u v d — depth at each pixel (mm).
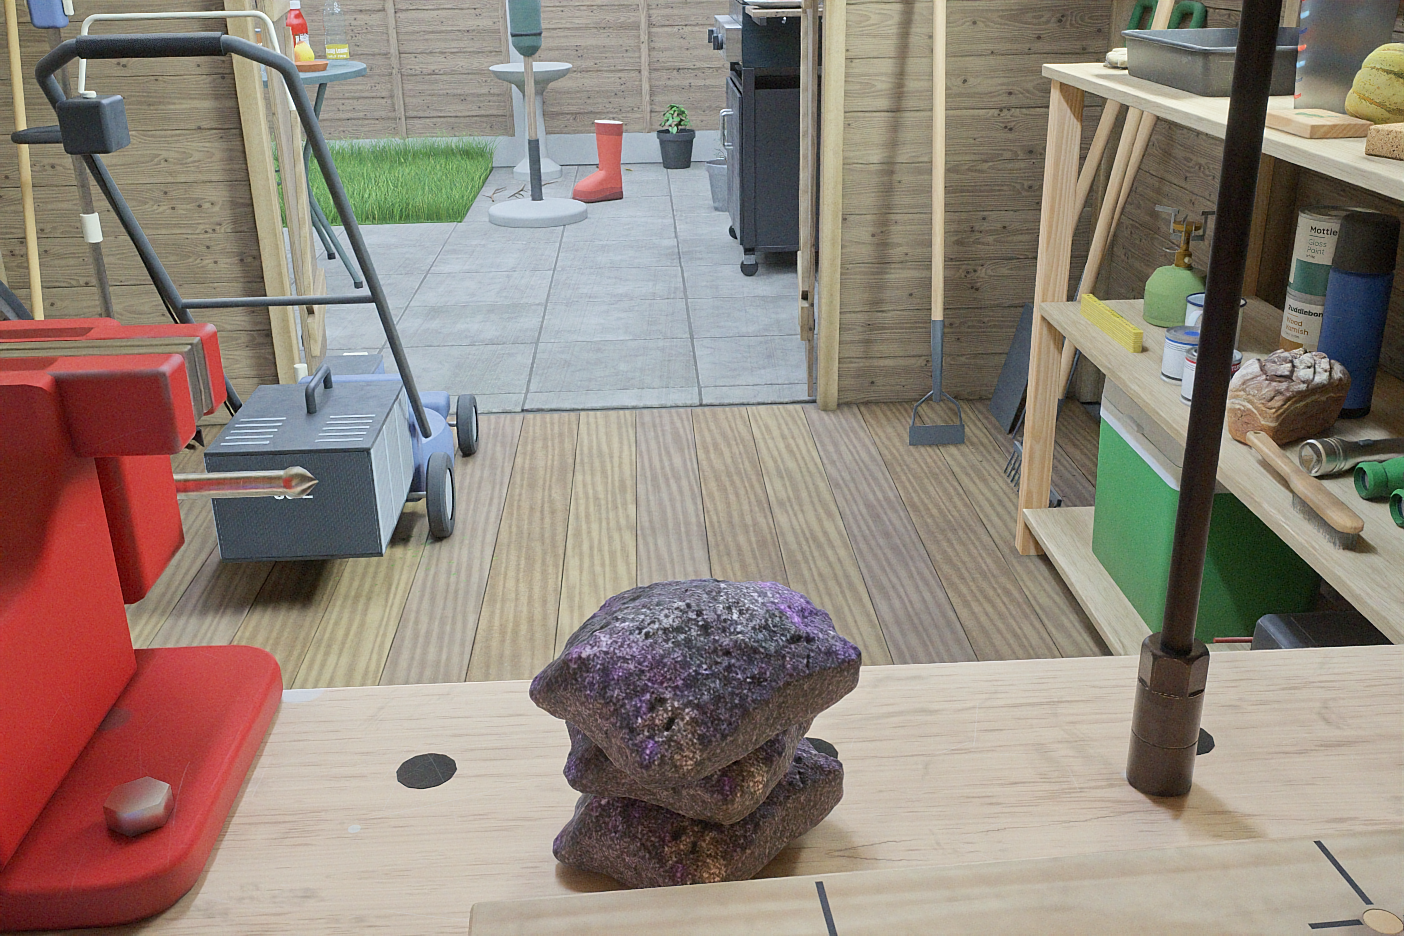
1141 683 387
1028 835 378
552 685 328
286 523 2281
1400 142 1283
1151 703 384
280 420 2367
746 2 4264
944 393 3052
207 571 2532
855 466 2961
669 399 3416
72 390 391
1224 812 386
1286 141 1415
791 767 372
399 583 2468
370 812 394
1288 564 1961
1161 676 380
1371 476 1496
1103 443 2218
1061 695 446
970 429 3162
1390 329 2010
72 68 2969
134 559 451
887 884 303
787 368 3639
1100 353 2054
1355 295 1704
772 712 323
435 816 392
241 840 383
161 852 357
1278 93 1776
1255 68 319
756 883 305
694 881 341
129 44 1661
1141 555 2069
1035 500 2485
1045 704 441
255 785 408
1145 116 2727
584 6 6644
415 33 6655
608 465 2994
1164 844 373
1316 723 428
